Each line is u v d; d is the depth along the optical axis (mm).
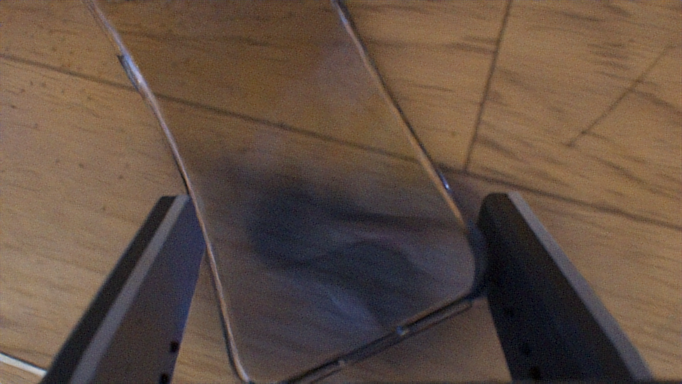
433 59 134
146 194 142
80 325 72
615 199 123
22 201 148
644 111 125
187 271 107
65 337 141
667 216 121
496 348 123
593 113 127
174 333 98
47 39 153
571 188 125
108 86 148
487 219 107
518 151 128
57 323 141
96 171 145
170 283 96
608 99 127
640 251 121
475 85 132
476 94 132
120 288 80
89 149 146
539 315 81
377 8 139
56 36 153
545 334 79
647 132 124
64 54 152
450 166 130
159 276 90
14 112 152
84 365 66
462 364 124
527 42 131
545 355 79
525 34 132
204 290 136
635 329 119
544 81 129
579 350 69
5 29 156
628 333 119
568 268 84
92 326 72
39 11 155
